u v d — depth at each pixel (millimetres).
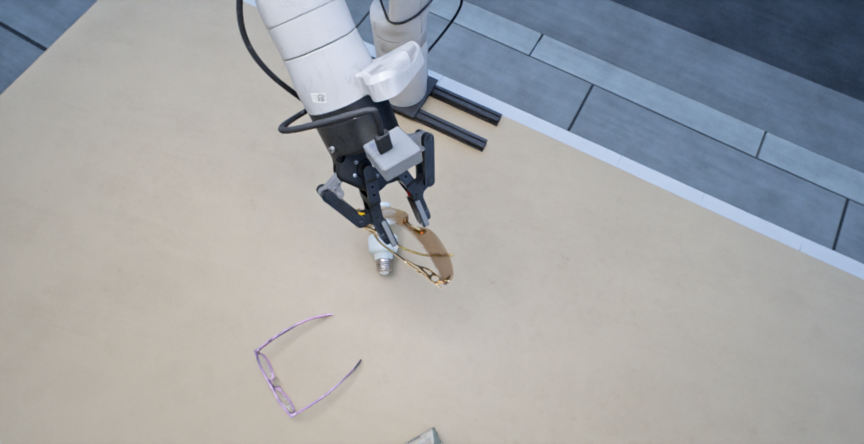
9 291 727
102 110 848
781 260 718
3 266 742
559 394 655
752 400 646
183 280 727
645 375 662
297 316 704
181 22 920
